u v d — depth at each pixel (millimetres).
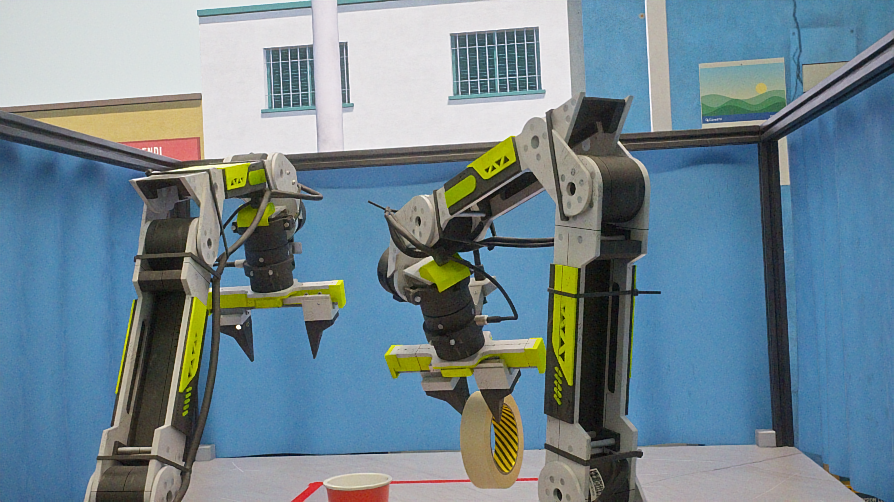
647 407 1776
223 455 1852
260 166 1179
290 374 1862
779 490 1387
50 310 1426
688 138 1733
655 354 1784
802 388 1657
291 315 1859
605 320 864
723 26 3574
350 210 1845
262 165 1185
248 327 1315
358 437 1836
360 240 1843
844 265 1368
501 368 1053
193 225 1002
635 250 824
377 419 1836
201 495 1531
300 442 1856
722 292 1753
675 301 1780
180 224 1006
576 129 828
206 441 1862
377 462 1732
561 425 842
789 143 1694
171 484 912
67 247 1504
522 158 875
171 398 938
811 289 1611
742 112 3557
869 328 1308
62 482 1433
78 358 1515
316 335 1291
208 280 1026
